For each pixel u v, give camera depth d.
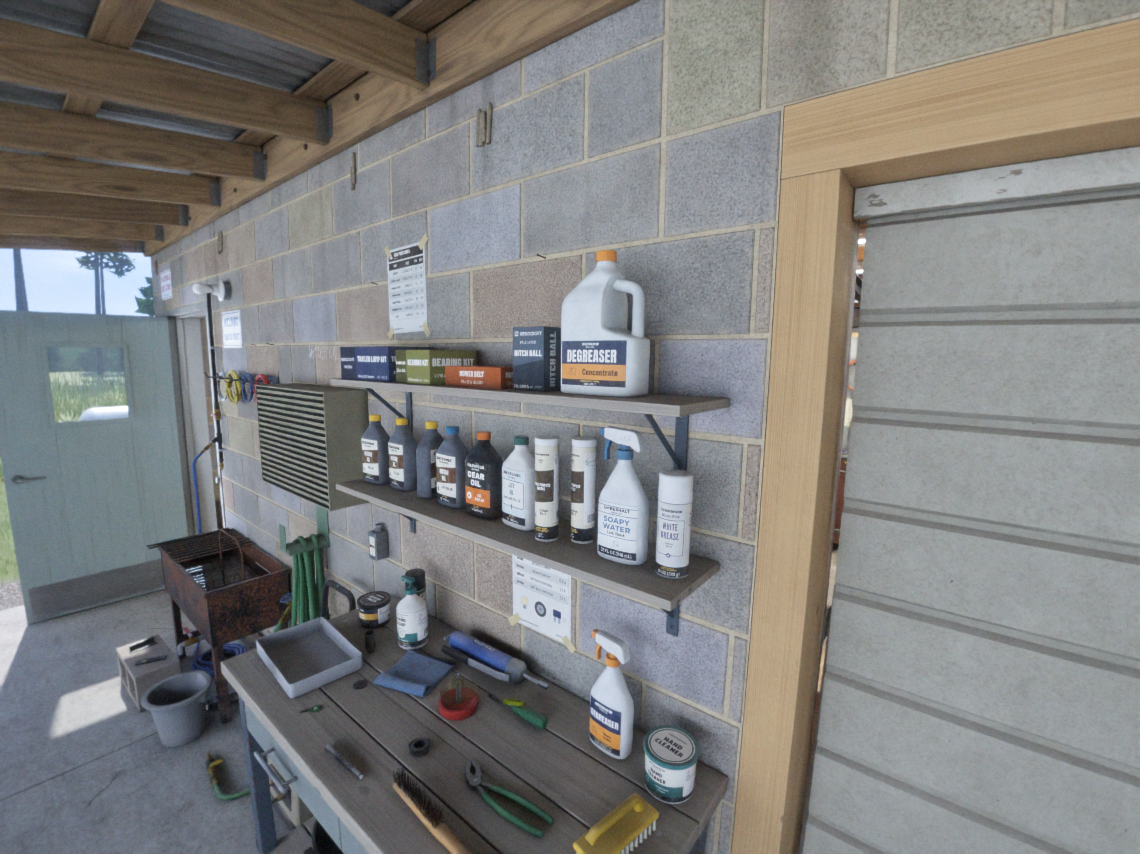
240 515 2.912
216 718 2.360
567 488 1.268
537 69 1.196
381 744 1.133
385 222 1.671
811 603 0.964
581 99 1.126
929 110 0.734
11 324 2.908
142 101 1.359
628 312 1.104
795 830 1.128
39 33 1.179
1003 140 0.688
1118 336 0.727
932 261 0.868
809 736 1.120
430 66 1.384
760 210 0.906
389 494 1.485
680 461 1.052
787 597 0.946
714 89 0.934
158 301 3.680
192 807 1.872
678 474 0.930
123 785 1.950
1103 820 0.780
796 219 0.870
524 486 1.170
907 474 0.925
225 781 2.002
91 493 3.279
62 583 3.199
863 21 0.772
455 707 1.239
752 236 0.920
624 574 0.959
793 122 0.856
